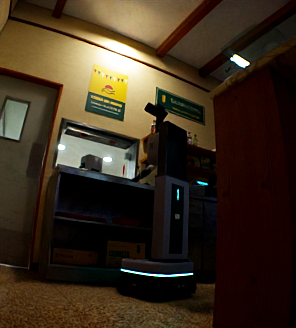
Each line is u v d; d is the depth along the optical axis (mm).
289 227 733
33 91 2728
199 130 3764
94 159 2782
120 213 2778
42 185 2454
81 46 3120
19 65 2627
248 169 949
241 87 1067
